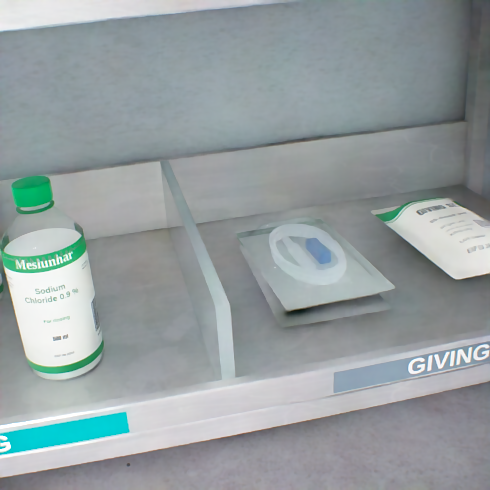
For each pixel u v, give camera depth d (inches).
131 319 25.61
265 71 32.31
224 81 32.14
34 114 31.05
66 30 29.75
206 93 32.22
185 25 30.67
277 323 24.41
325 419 32.42
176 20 30.50
